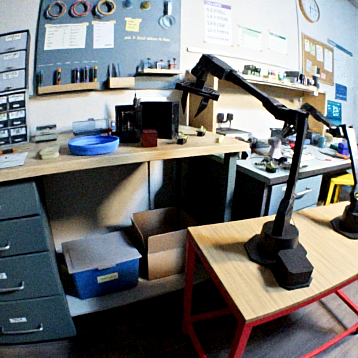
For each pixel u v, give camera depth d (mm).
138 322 1237
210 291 1483
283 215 718
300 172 1107
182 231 1271
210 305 1370
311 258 755
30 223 771
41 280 843
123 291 1227
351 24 2094
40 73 1066
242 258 781
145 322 1240
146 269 1321
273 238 743
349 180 1432
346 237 856
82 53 1151
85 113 1281
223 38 1485
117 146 892
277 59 1731
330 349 939
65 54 1113
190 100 1479
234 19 1473
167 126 1049
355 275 650
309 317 1198
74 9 1041
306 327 1131
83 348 1025
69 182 1354
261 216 1111
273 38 1655
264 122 1847
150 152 863
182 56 1414
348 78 2261
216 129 1487
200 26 1394
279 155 1330
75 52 1133
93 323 1197
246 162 1226
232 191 1134
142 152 856
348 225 882
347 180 1432
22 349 918
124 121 1056
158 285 1285
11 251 760
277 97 1836
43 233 803
